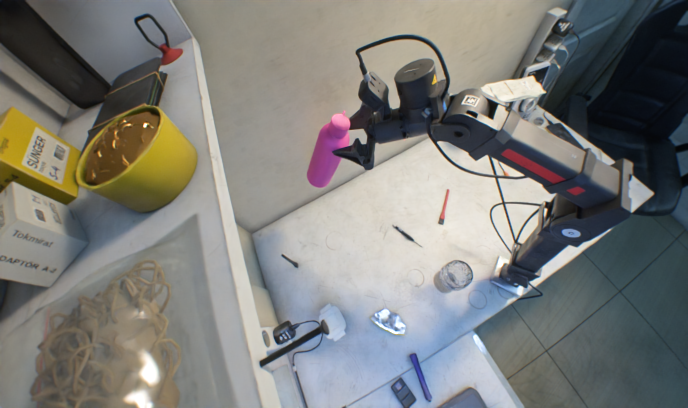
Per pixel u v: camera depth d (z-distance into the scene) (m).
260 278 0.758
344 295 0.700
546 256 0.429
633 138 0.998
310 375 0.615
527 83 0.684
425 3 0.481
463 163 0.838
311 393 0.594
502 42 0.687
